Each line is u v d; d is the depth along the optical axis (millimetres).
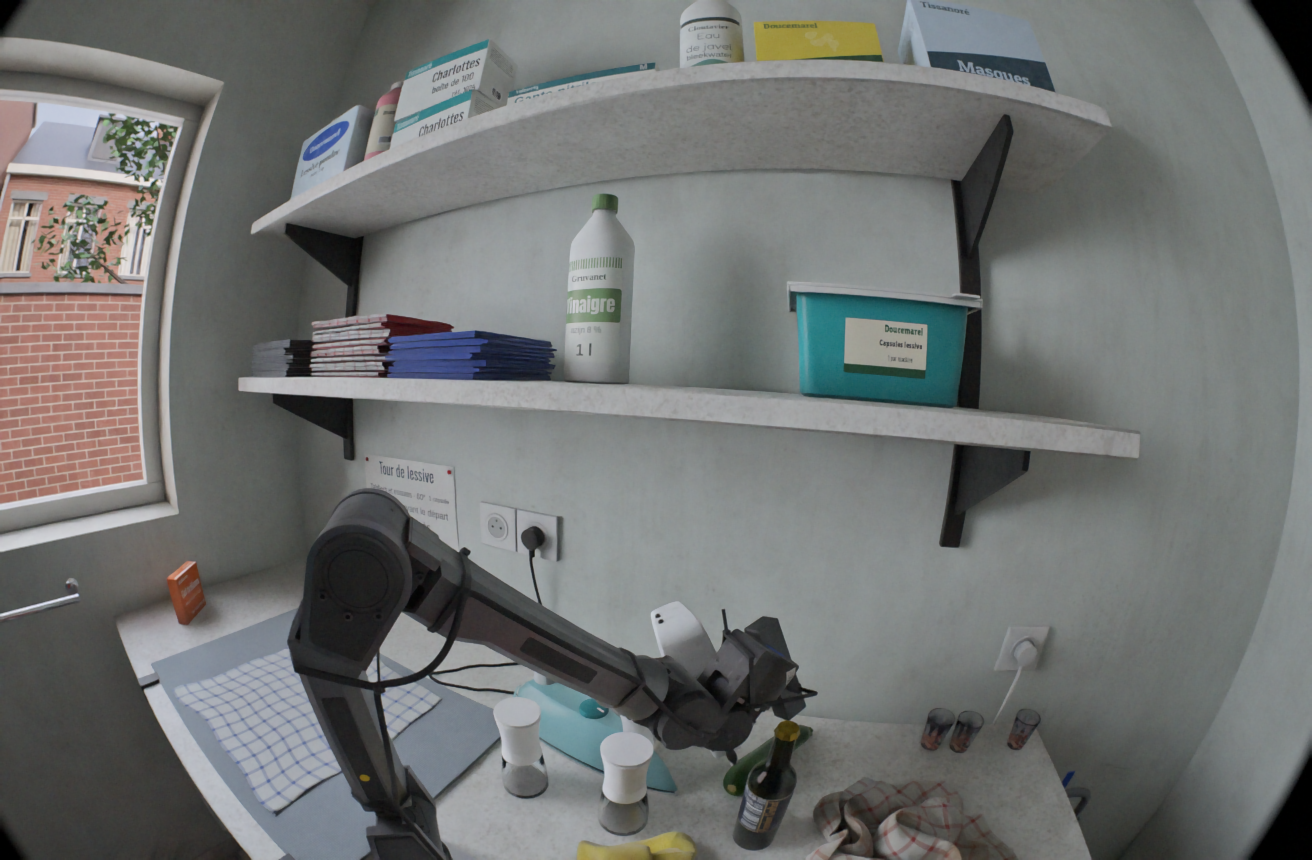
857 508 622
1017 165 403
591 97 449
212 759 345
